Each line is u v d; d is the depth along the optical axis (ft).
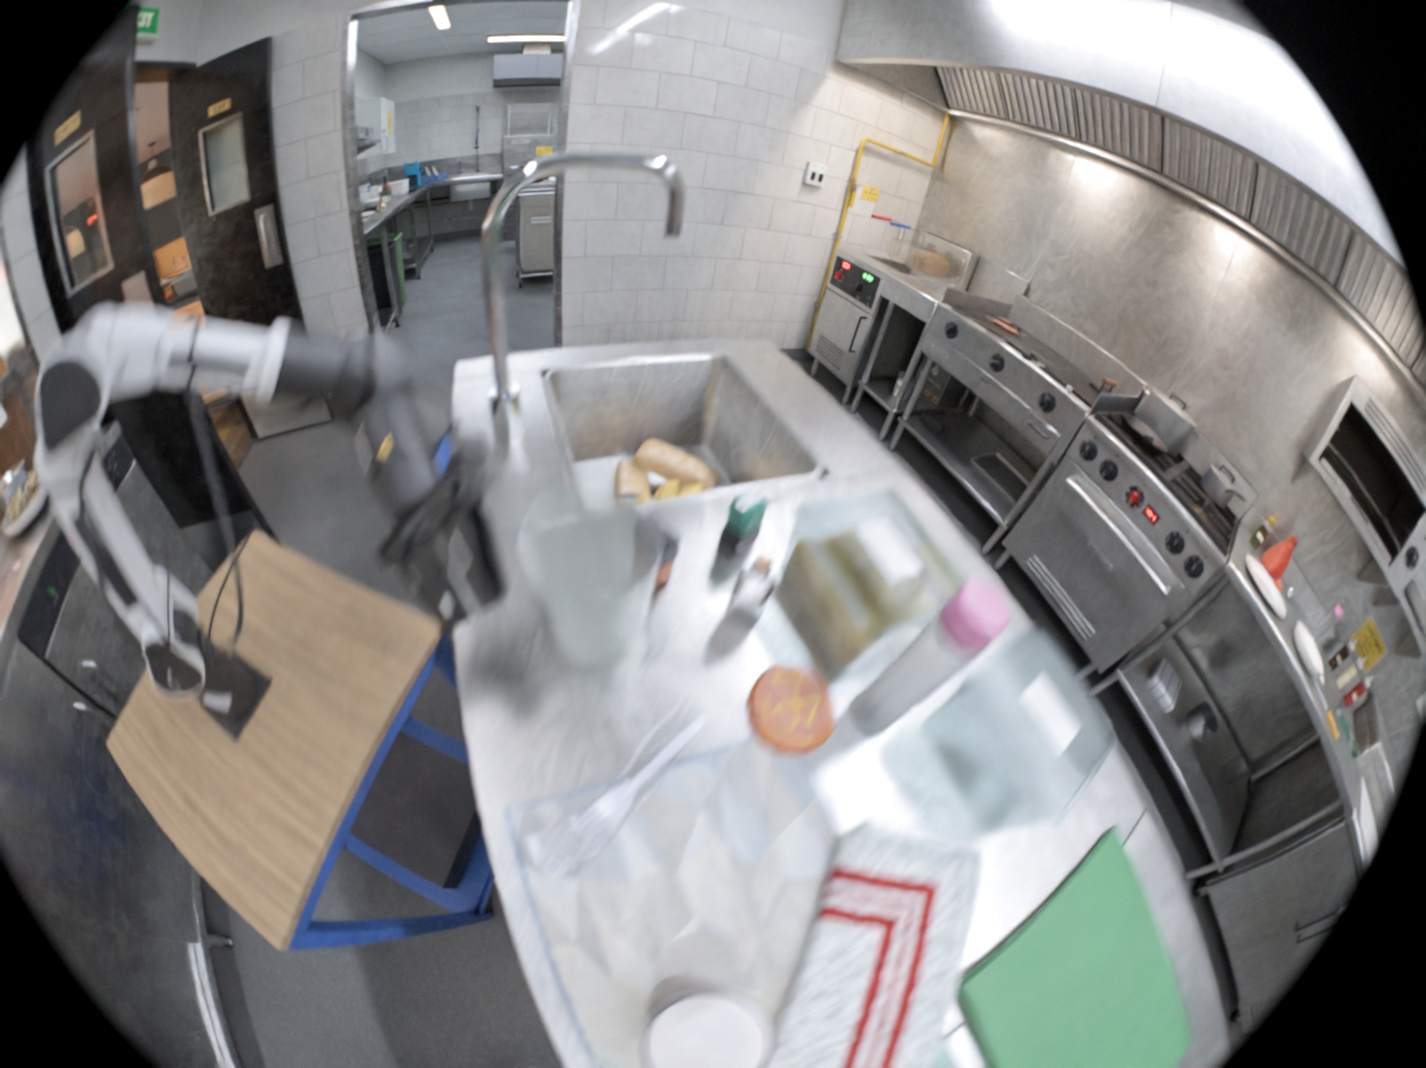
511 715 1.281
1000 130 5.387
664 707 1.378
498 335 1.812
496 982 2.245
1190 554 3.093
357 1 2.281
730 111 5.660
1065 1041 0.450
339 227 4.798
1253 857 1.507
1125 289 4.572
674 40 4.483
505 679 1.361
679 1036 0.490
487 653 1.413
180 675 0.779
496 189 16.062
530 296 11.436
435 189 14.889
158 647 0.695
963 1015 0.662
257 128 2.828
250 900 0.667
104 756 1.172
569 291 7.276
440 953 2.306
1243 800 2.442
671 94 5.208
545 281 12.472
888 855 1.038
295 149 3.550
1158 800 3.408
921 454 8.174
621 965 0.816
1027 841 1.073
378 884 2.578
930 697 1.483
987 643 0.923
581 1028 0.666
